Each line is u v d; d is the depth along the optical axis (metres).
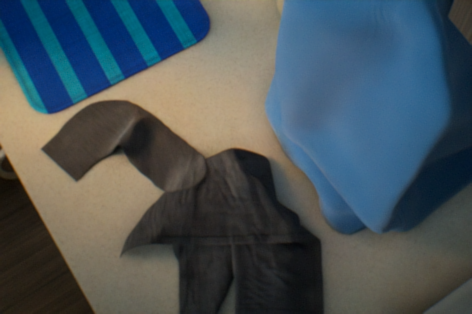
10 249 1.926
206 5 1.180
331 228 1.050
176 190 1.045
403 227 1.032
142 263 1.027
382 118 0.879
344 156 0.983
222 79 1.132
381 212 0.942
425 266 1.032
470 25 0.520
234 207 1.034
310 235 1.033
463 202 1.067
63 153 1.082
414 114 0.804
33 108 1.107
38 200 1.058
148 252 1.033
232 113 1.112
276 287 1.004
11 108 1.109
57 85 1.120
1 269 1.906
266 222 1.031
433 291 1.019
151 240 1.010
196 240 1.020
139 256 1.030
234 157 1.048
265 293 1.004
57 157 1.079
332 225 1.046
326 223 1.052
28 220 1.955
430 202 1.058
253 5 1.181
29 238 1.937
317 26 0.810
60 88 1.118
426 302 1.014
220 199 1.037
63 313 1.868
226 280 1.009
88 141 1.087
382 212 0.939
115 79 1.125
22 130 1.096
